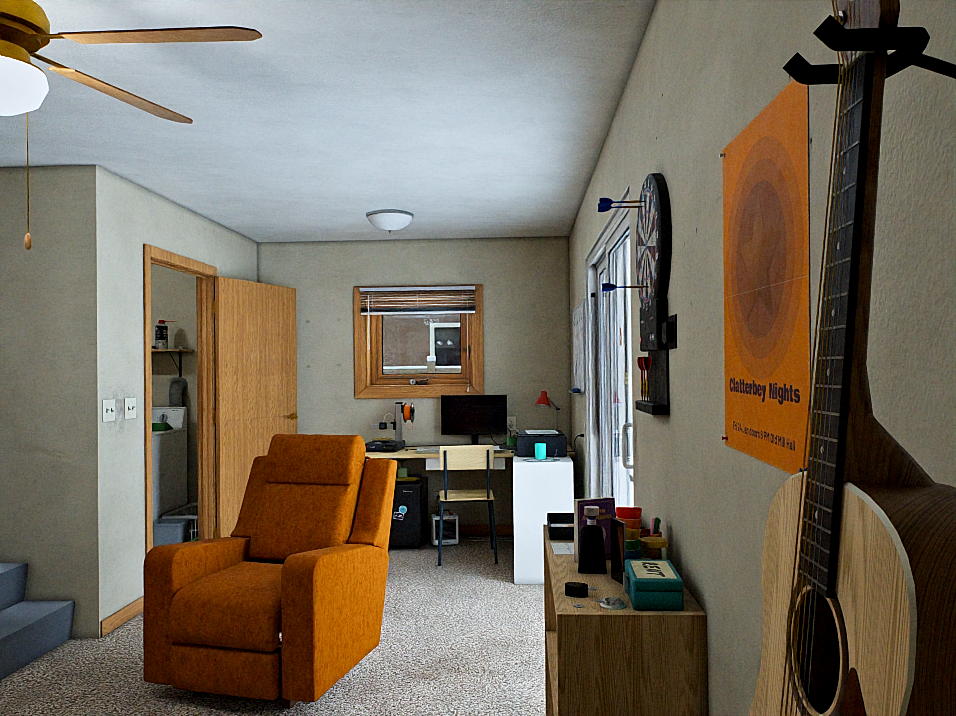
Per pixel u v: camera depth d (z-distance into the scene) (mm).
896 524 501
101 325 3923
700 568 1761
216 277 5326
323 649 2967
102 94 2914
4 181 3915
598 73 2764
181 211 4872
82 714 3006
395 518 5676
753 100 1325
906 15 804
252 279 6158
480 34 2431
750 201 1344
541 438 5036
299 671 2909
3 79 1769
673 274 2027
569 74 2770
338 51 2547
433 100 3021
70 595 3876
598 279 4595
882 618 497
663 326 2056
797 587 614
